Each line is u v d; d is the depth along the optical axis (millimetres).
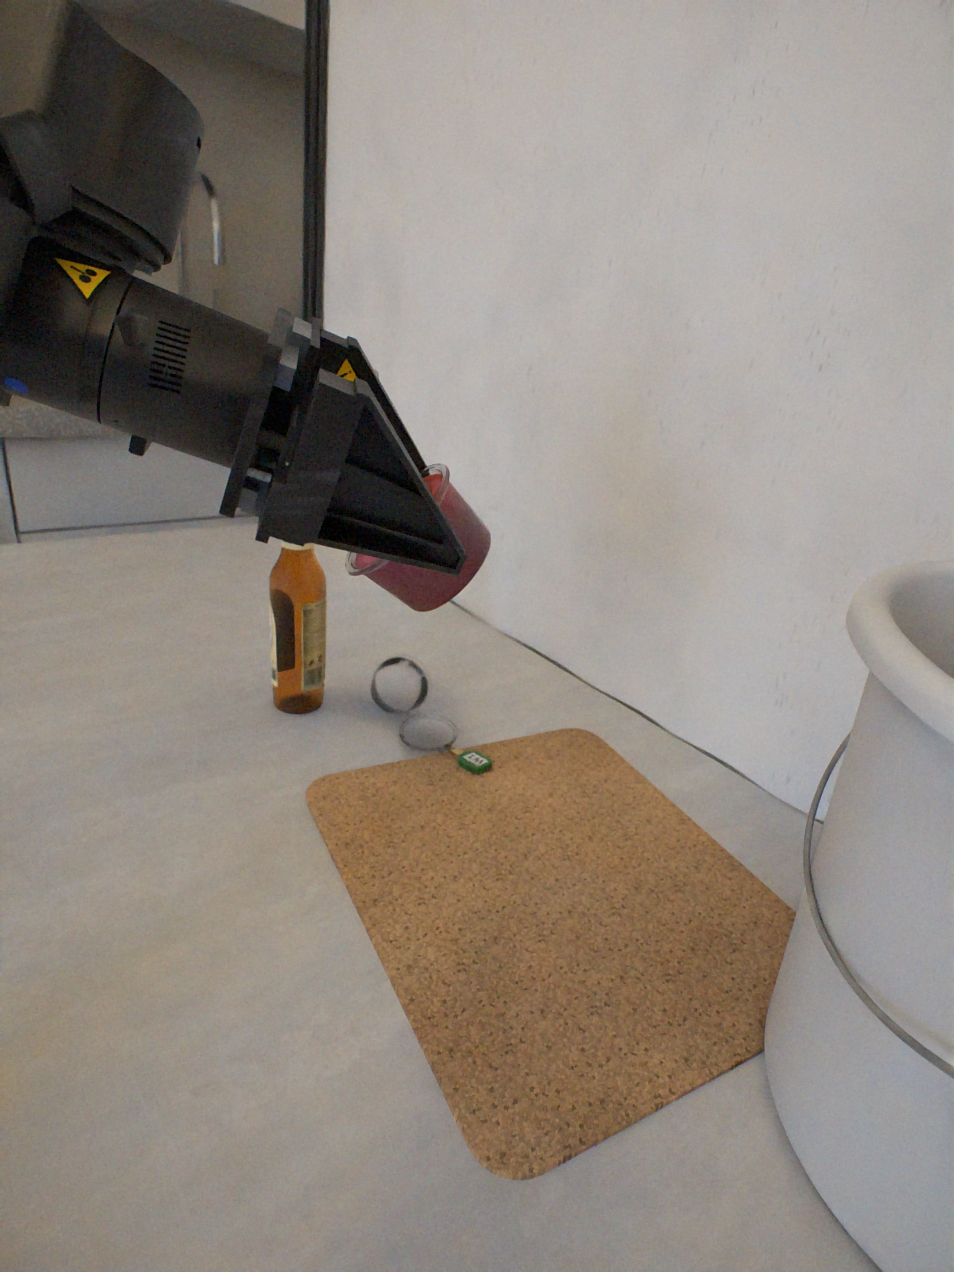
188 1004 407
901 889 282
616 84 657
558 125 710
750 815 640
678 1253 329
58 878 475
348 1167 343
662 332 670
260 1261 306
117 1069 370
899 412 534
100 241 283
